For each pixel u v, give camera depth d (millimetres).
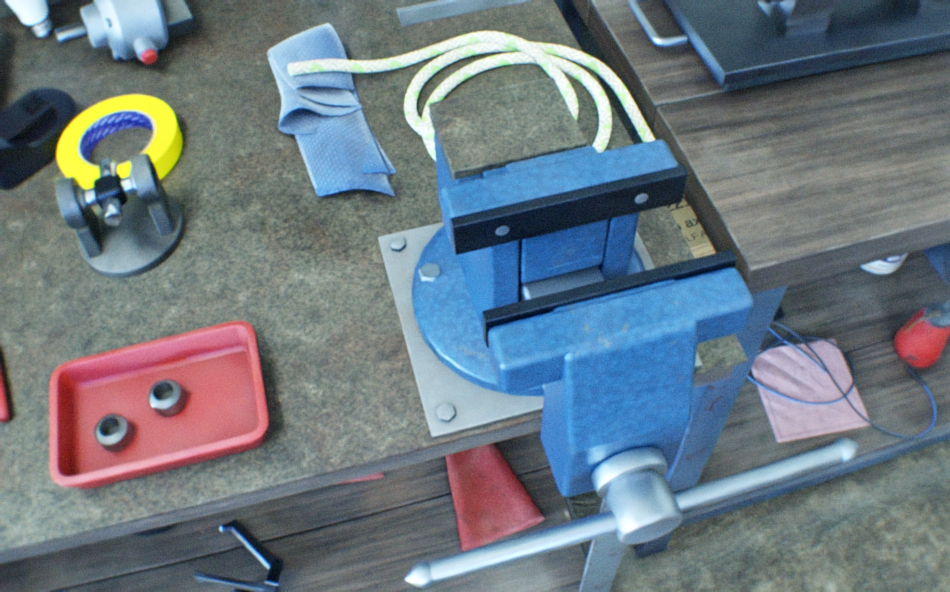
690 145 825
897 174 797
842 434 1438
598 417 497
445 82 871
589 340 465
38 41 966
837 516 1515
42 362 706
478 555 508
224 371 691
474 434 658
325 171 800
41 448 659
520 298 615
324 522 1382
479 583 1317
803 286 1619
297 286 743
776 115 846
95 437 643
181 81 908
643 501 511
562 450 529
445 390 673
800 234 758
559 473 558
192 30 959
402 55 916
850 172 800
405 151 832
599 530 517
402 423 664
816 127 835
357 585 1321
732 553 1486
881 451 1439
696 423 1058
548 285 595
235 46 938
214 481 640
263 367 697
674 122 844
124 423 648
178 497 633
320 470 643
